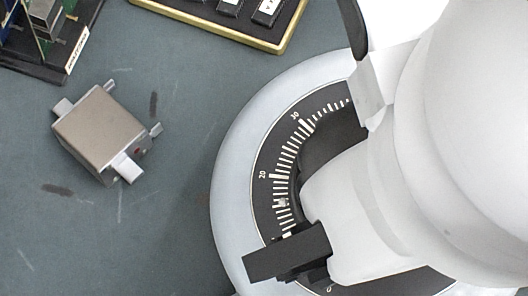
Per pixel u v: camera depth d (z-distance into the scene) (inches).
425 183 12.87
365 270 17.08
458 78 10.54
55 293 30.45
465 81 10.37
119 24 33.28
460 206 12.49
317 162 24.46
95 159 30.46
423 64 12.92
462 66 10.41
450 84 10.77
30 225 31.22
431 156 12.50
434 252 14.14
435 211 12.96
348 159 16.29
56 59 32.30
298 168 25.65
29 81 32.85
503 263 12.98
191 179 31.31
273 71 32.30
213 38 32.85
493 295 24.65
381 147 14.14
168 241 30.71
